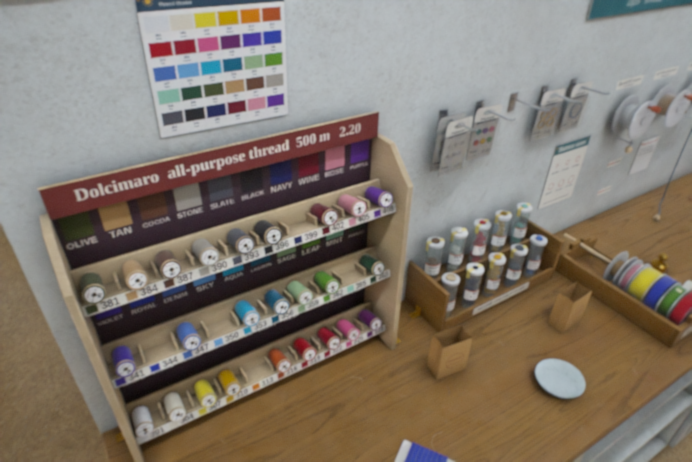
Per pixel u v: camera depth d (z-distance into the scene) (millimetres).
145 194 739
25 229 694
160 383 976
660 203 1696
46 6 578
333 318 1113
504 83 1072
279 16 730
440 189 1140
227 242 839
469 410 1018
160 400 949
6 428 1948
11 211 672
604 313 1256
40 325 2405
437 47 922
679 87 1504
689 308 1139
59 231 717
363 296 1183
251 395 1040
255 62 746
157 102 699
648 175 1706
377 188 937
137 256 768
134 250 797
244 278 953
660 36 1305
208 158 764
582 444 958
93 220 736
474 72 1007
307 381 1072
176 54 680
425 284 1177
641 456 1774
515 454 940
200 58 700
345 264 1035
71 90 637
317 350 1068
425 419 999
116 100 672
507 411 1017
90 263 768
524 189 1329
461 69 983
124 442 948
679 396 1670
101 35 623
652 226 1586
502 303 1282
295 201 924
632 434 1551
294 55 778
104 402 930
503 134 1160
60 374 2167
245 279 956
